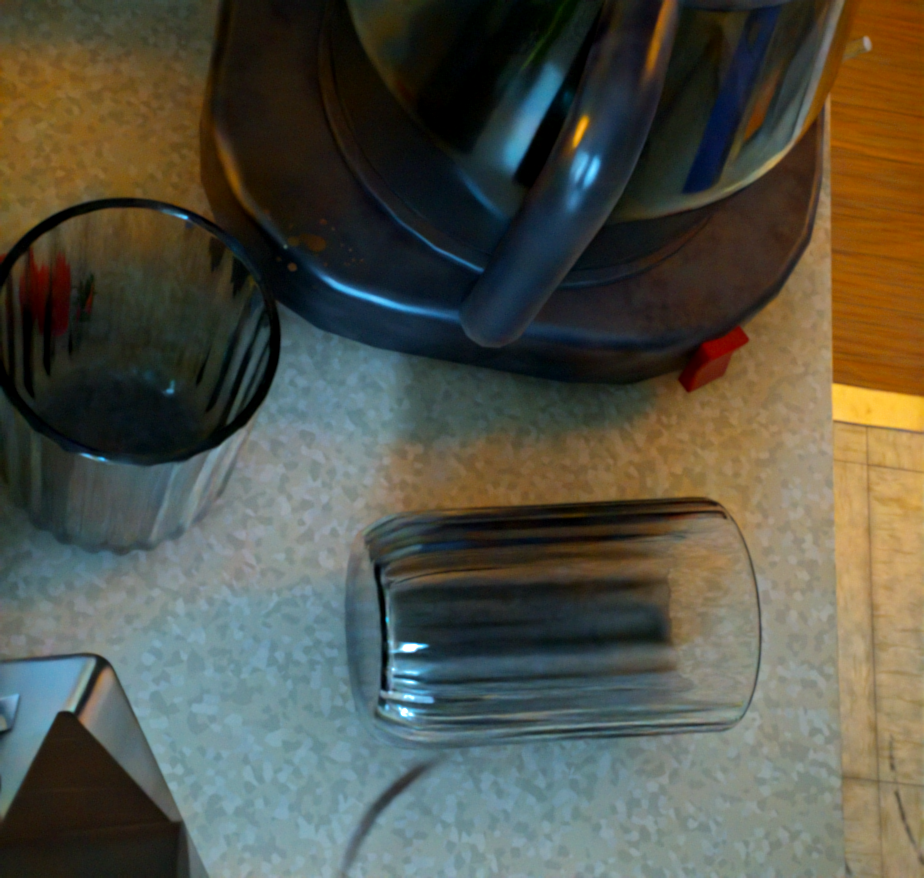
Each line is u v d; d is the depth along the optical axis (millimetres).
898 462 1586
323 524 467
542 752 462
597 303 464
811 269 535
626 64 324
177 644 447
